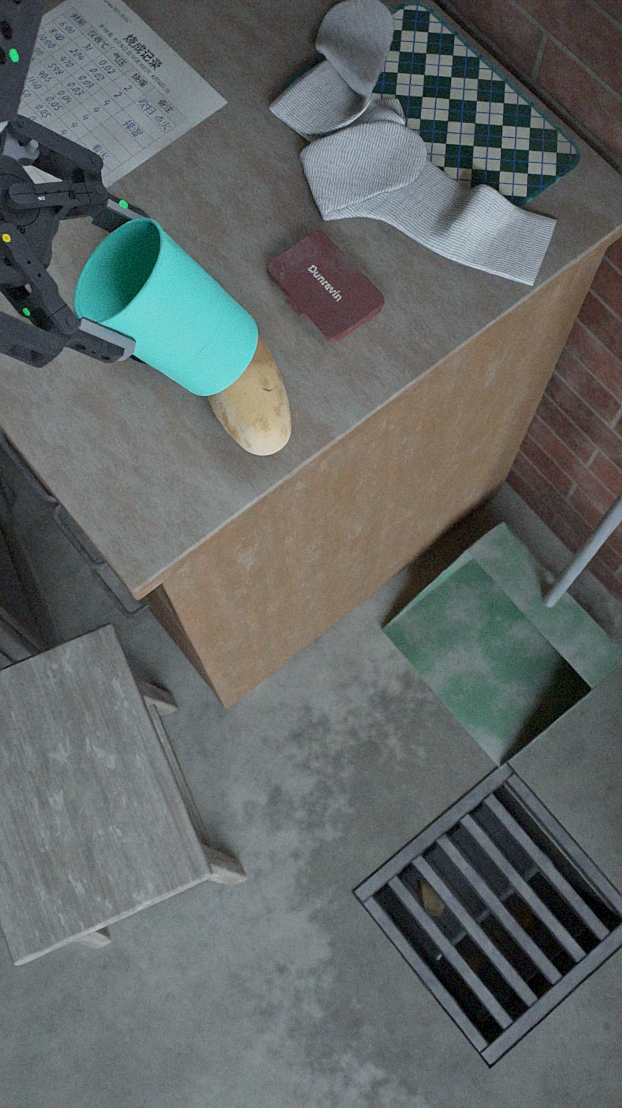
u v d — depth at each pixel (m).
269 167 0.998
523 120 1.009
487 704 1.599
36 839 1.111
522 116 1.010
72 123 1.016
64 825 1.115
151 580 0.875
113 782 1.129
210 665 1.319
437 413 1.121
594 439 1.382
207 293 0.651
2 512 1.557
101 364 0.936
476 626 1.637
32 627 1.491
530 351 1.173
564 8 0.933
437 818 1.554
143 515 0.891
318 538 1.193
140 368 0.934
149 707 1.429
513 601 1.556
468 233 0.960
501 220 0.969
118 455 0.909
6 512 1.557
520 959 1.662
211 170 0.998
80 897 1.093
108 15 1.056
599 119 0.986
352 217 0.980
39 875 1.100
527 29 0.989
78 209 0.654
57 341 0.607
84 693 1.159
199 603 1.084
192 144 1.007
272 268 0.946
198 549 0.891
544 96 1.030
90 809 1.120
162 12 1.057
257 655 1.452
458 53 1.034
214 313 0.656
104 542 0.884
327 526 1.179
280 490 0.913
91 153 0.644
